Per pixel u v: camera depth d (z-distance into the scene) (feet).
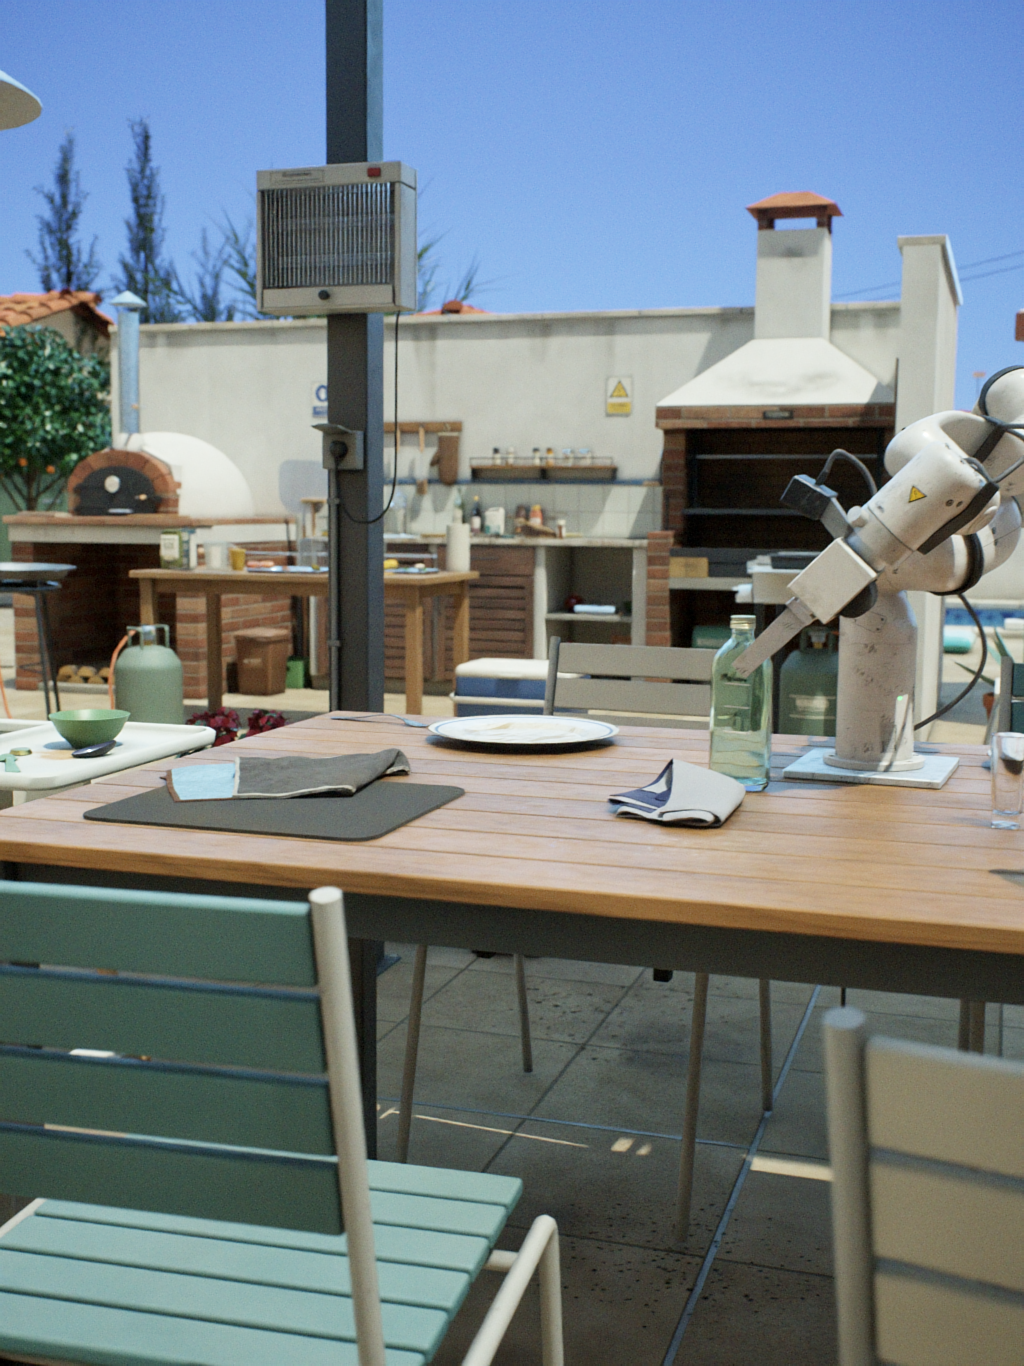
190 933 3.197
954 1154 2.342
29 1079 3.442
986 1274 2.386
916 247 20.764
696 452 27.773
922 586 6.028
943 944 4.061
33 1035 3.395
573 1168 8.283
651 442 28.959
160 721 22.393
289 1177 3.360
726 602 28.495
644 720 8.977
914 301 20.849
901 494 5.478
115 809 5.382
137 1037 3.326
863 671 6.181
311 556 25.391
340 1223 3.377
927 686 22.795
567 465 29.144
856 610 5.620
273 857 4.729
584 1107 9.126
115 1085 3.388
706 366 28.483
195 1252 4.265
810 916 4.163
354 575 11.395
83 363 51.500
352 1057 3.218
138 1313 3.941
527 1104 9.165
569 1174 8.209
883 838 5.075
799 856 4.818
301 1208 3.382
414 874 4.526
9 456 53.392
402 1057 9.928
